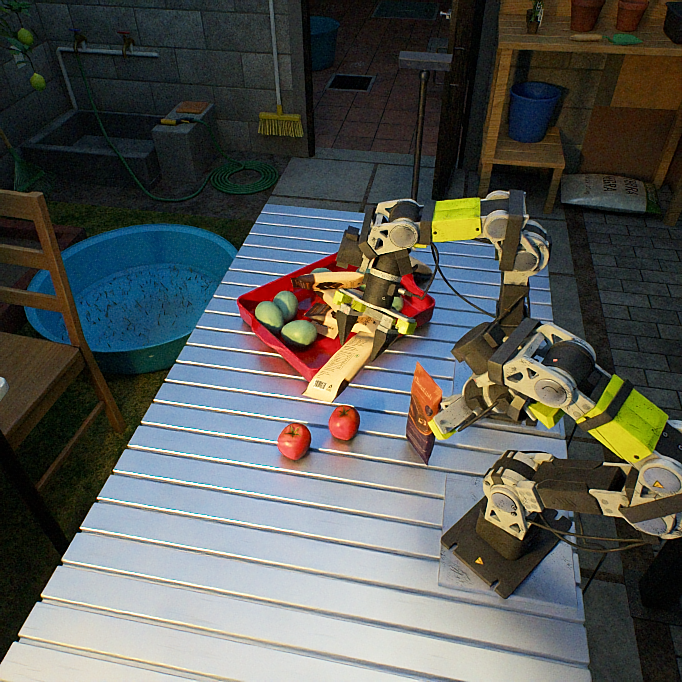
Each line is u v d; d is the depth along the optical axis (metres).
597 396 0.685
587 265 2.878
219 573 0.930
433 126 4.103
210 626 0.871
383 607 0.889
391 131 4.047
